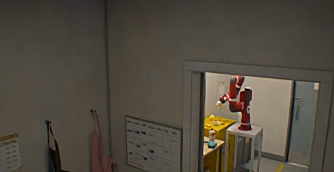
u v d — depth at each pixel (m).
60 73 2.400
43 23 2.217
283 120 5.079
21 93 2.140
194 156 2.383
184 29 2.190
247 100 3.915
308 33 1.650
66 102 2.481
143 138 2.634
